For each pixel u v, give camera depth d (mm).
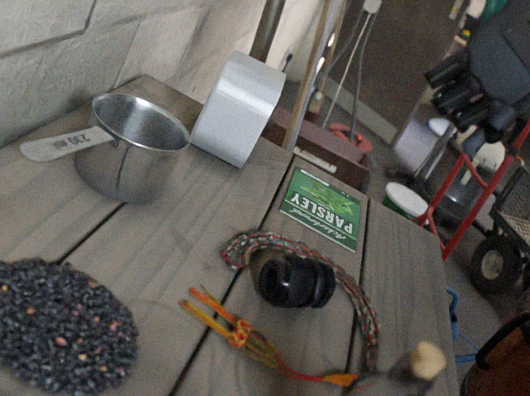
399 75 3474
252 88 513
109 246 380
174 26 728
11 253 341
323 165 2328
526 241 2020
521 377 515
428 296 451
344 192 583
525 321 530
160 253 392
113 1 513
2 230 357
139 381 284
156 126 480
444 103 350
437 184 2690
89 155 433
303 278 364
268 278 385
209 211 463
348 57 3834
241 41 1279
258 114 508
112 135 414
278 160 603
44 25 421
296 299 362
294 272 363
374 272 460
